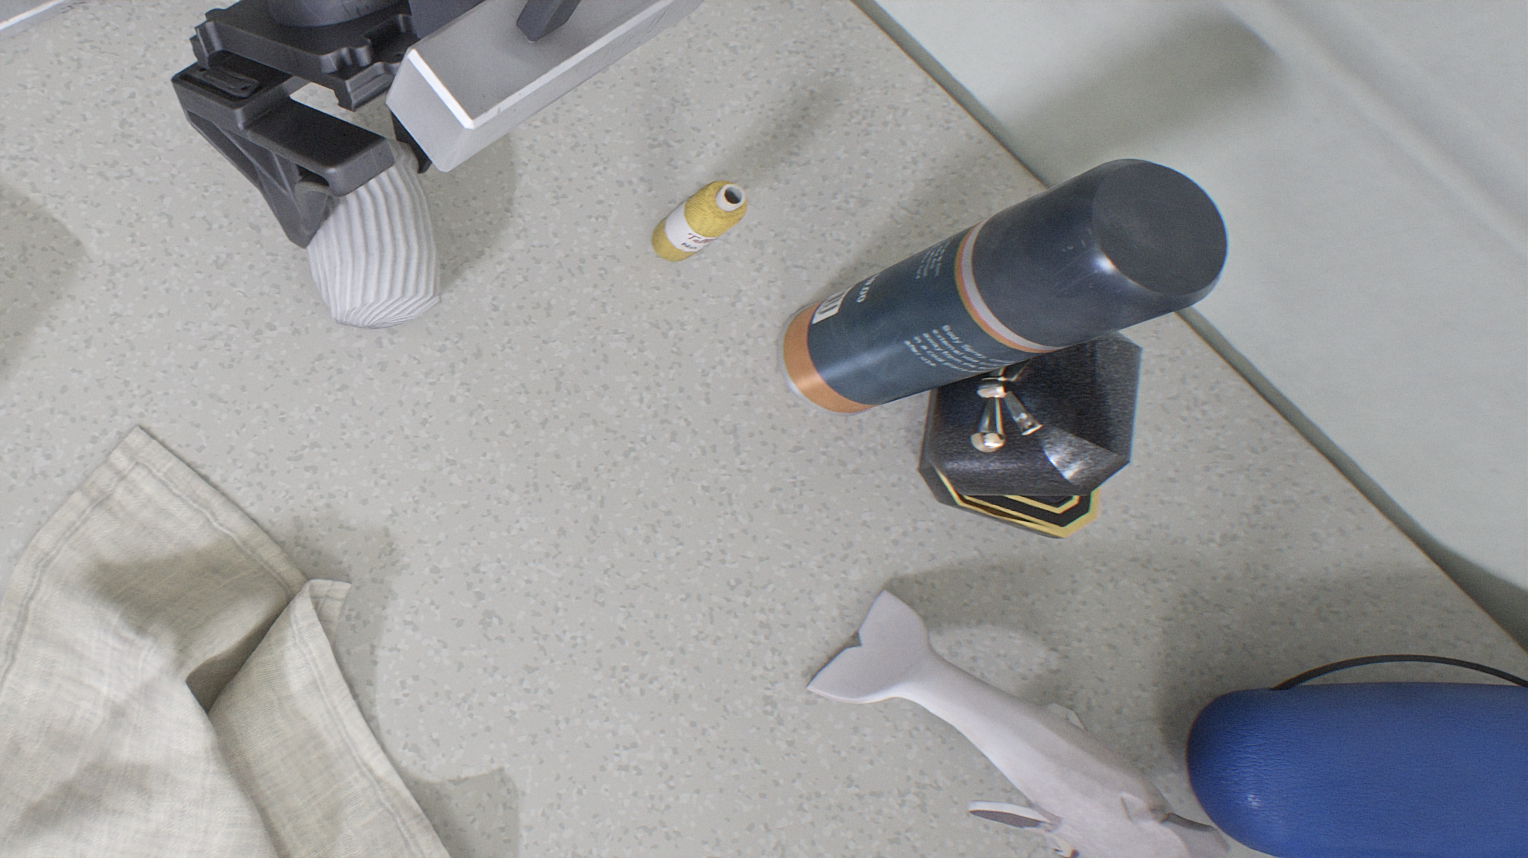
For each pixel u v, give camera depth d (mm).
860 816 401
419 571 412
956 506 419
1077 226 300
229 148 397
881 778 404
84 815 366
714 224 403
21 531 406
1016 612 423
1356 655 428
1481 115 350
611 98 466
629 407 433
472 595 411
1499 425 404
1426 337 404
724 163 462
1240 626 427
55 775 379
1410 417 427
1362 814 374
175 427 419
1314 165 397
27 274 430
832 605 419
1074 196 303
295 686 380
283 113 341
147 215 440
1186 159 432
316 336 432
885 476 433
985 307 336
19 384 419
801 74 475
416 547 414
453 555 414
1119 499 437
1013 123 481
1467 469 423
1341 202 398
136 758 366
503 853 389
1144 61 421
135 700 370
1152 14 408
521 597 412
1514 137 347
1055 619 423
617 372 436
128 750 369
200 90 360
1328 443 461
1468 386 404
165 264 435
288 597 402
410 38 309
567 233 450
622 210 454
